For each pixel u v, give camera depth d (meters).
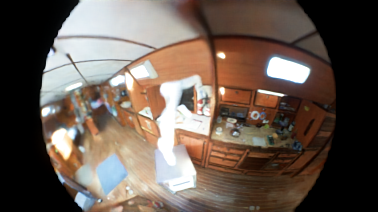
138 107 1.493
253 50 0.400
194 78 0.684
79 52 0.186
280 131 0.610
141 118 1.427
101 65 0.662
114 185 0.635
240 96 0.904
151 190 0.775
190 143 1.003
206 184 0.900
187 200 0.673
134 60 0.907
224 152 0.802
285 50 0.240
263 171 0.646
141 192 0.701
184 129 0.942
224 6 0.164
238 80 0.679
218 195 0.691
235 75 0.653
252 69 0.522
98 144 1.394
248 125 0.926
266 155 0.556
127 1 0.098
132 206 0.221
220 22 0.286
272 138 0.592
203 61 0.672
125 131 2.158
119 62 0.823
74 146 0.615
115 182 0.696
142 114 1.356
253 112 0.862
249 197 0.502
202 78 0.845
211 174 1.058
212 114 0.715
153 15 0.231
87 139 1.398
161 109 1.335
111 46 0.376
